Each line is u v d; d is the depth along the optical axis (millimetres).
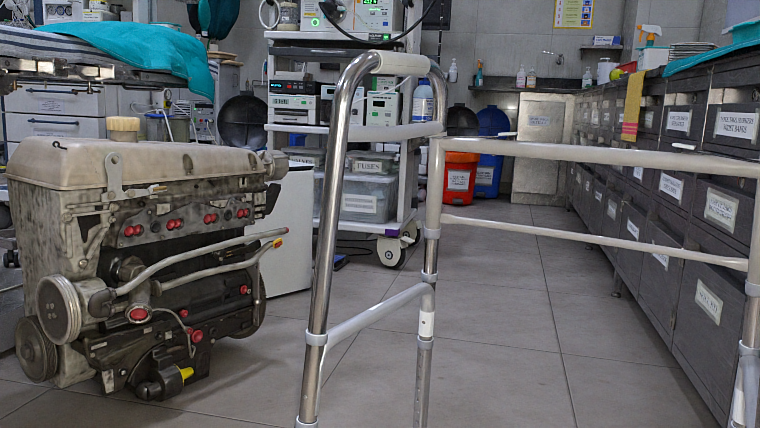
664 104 1718
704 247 1364
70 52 1548
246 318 1514
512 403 1380
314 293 765
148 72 1906
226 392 1367
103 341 1143
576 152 865
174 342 1294
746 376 731
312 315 770
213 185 1356
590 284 2379
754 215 755
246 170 1425
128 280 1190
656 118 1791
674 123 1591
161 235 1243
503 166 4829
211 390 1373
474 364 1581
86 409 1266
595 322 1946
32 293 1207
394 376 1489
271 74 2529
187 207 1287
